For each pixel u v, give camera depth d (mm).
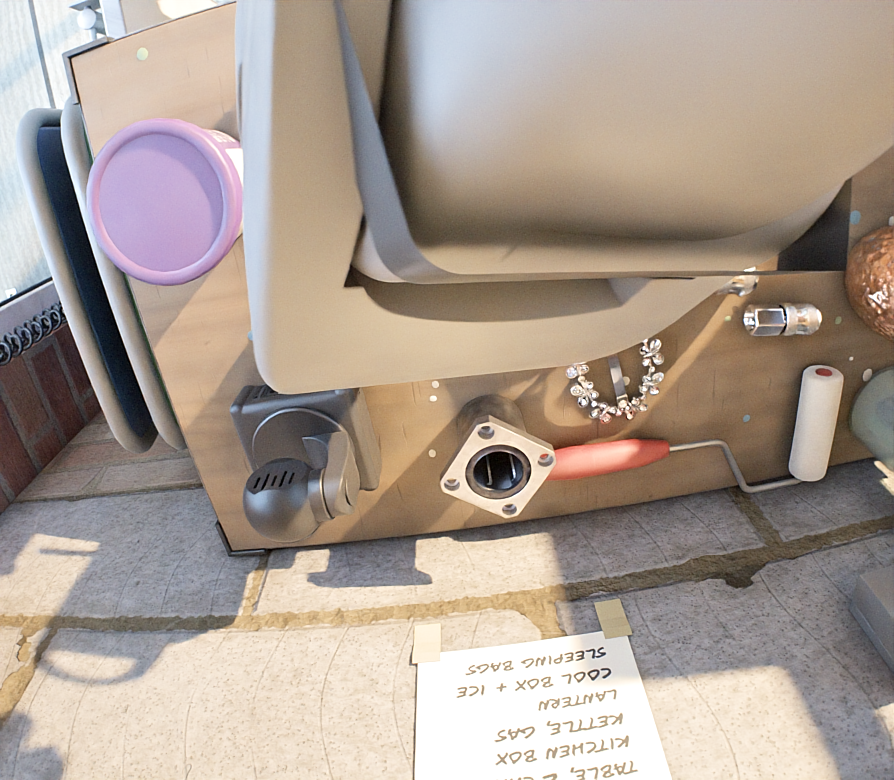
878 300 346
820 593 367
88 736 347
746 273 65
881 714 269
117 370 581
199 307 415
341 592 466
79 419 862
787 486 482
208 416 456
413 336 89
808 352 428
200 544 551
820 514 439
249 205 72
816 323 389
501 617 416
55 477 726
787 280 402
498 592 440
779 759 267
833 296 406
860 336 421
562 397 447
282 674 393
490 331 94
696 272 59
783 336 422
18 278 1305
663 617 386
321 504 349
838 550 398
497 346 101
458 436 437
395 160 50
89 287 544
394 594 456
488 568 467
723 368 435
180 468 699
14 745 336
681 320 418
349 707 361
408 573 476
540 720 328
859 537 404
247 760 328
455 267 62
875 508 427
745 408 451
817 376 414
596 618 398
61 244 489
